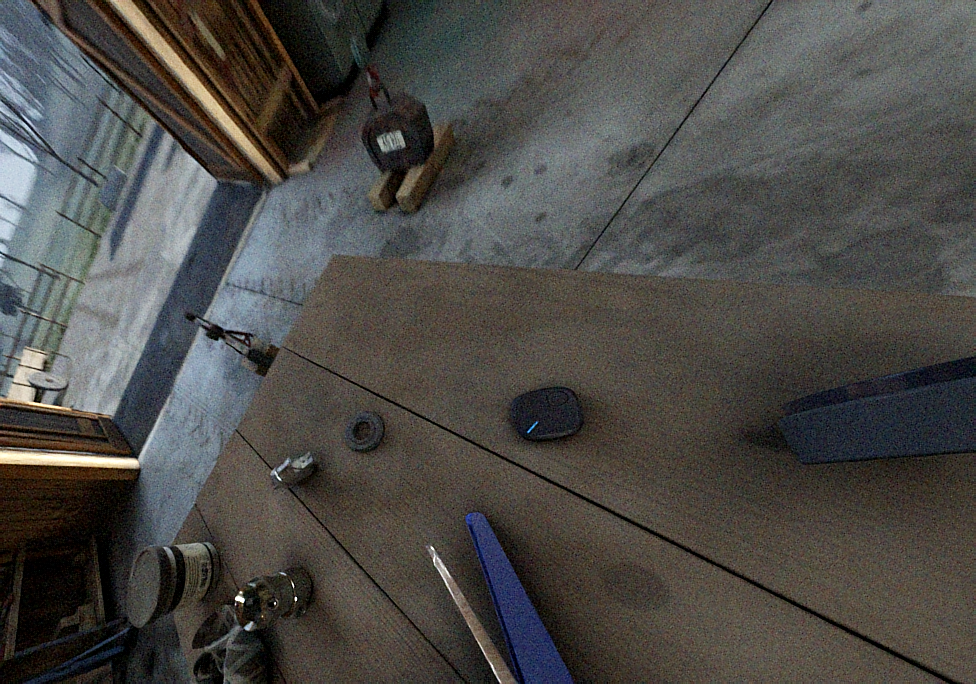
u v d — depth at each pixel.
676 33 0.871
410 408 0.211
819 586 0.098
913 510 0.092
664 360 0.135
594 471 0.141
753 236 0.680
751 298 0.122
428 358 0.212
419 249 1.294
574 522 0.141
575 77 1.032
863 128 0.617
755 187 0.696
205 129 2.283
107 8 1.580
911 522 0.091
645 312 0.143
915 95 0.587
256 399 0.341
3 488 2.303
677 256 0.755
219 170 2.970
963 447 0.061
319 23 1.671
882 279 0.562
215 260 2.861
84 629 2.134
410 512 0.193
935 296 0.097
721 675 0.106
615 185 0.879
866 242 0.583
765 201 0.681
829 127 0.647
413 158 1.254
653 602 0.120
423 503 0.189
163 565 0.265
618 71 0.947
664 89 0.857
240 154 2.284
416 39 1.661
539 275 0.177
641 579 0.124
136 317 4.422
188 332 2.869
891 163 0.586
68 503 2.696
